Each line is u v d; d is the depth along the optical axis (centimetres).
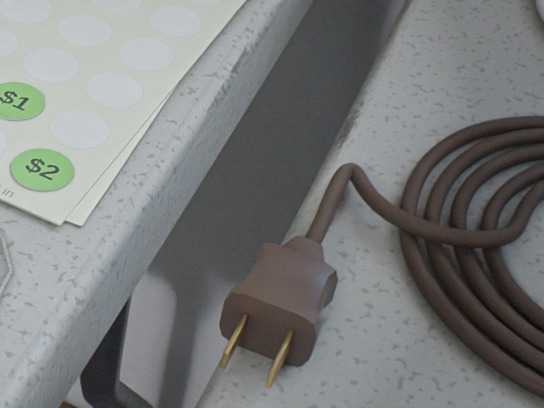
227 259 98.7
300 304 34.2
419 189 40.2
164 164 41.3
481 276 37.4
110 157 40.7
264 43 48.0
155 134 42.0
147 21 46.3
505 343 35.7
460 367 35.4
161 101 42.9
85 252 37.8
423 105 44.2
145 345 108.4
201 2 47.4
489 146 42.0
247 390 34.3
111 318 40.2
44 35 45.2
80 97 42.8
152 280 103.6
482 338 35.5
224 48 45.8
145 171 40.6
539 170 41.2
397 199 40.4
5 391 33.9
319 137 88.5
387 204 38.8
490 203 39.9
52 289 36.6
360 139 42.5
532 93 45.2
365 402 34.2
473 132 42.5
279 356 33.4
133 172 40.5
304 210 40.4
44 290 36.5
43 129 41.4
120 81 43.6
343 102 86.0
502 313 36.4
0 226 38.3
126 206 39.4
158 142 41.7
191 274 101.3
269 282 34.9
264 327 34.7
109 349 78.3
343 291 37.3
